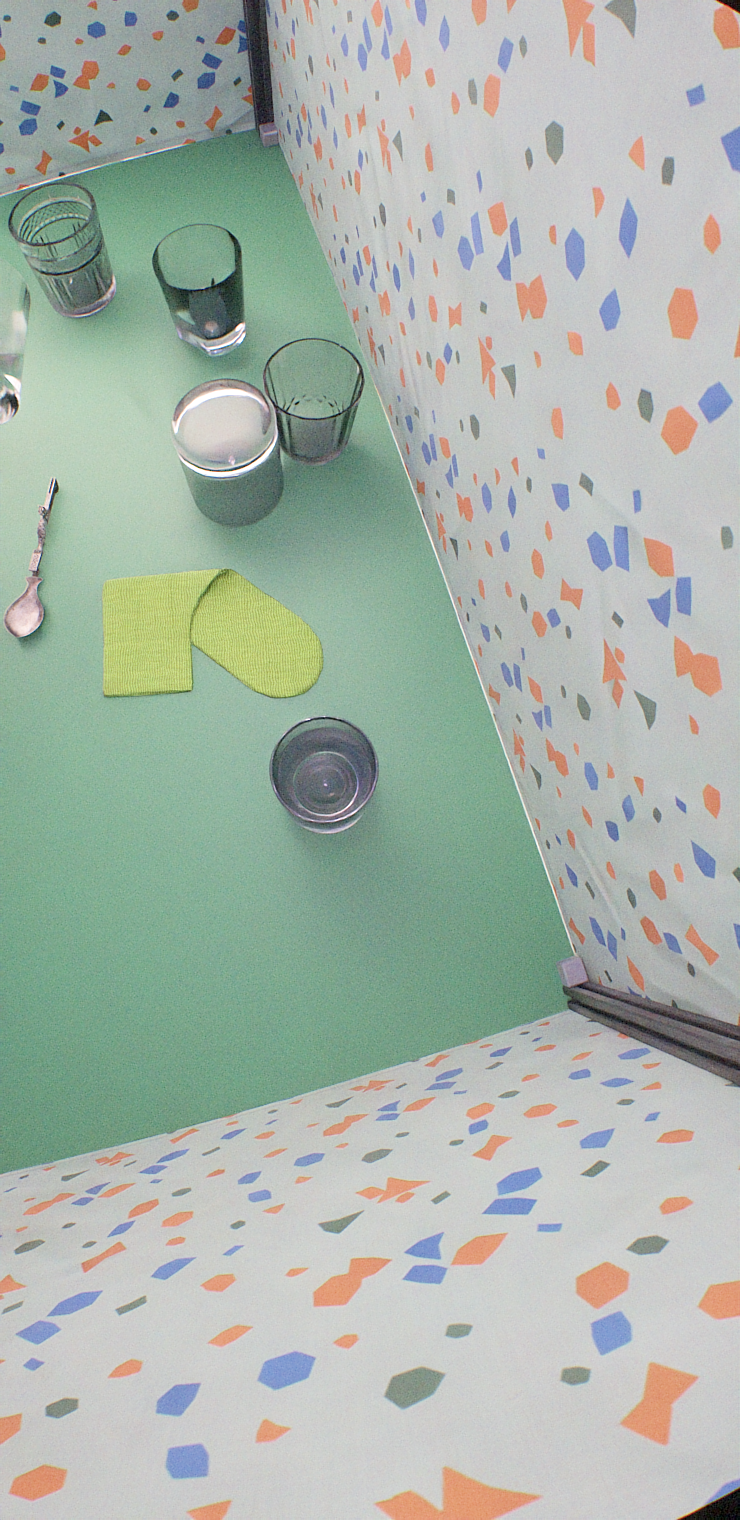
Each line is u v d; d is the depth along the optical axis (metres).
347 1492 0.145
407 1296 0.231
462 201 0.376
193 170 0.755
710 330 0.228
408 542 0.655
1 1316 0.286
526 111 0.283
